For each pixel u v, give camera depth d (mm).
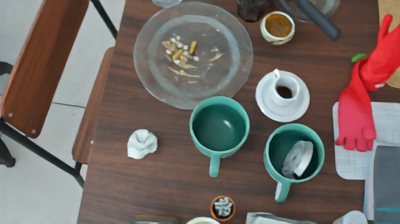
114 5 1867
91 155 875
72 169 1150
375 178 847
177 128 896
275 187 856
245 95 921
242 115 843
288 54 955
